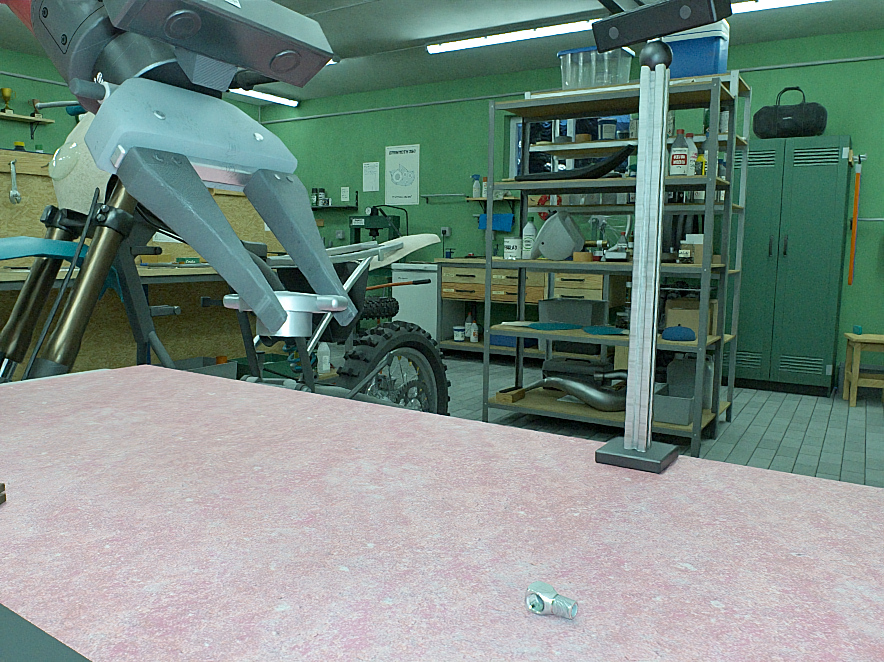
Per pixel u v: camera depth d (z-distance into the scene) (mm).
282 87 7170
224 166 368
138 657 325
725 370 5214
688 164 3581
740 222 4035
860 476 3171
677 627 359
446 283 6227
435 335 6504
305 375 1988
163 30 321
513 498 544
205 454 644
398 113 7133
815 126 4817
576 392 3808
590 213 4493
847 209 5027
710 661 328
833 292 4782
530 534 475
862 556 443
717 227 5611
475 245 6806
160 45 361
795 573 420
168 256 3980
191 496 536
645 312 619
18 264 3446
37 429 717
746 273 5071
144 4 304
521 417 4238
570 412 3762
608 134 4008
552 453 664
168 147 339
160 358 1657
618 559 438
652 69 597
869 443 3725
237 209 4598
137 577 404
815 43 5111
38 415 775
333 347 6984
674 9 568
